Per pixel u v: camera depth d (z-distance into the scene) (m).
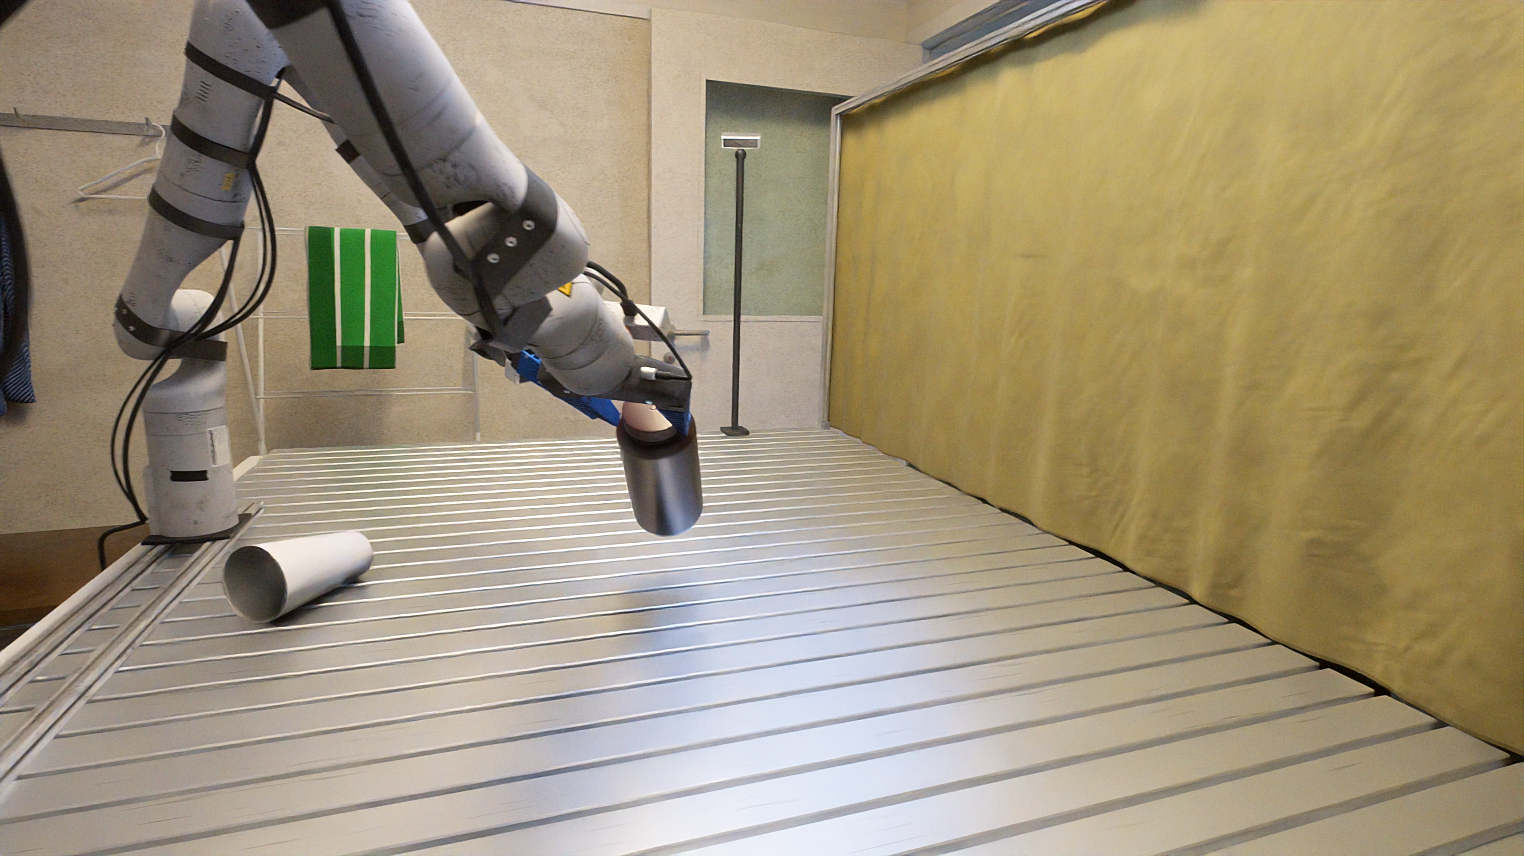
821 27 2.855
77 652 0.786
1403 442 0.764
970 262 1.430
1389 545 0.781
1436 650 0.732
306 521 1.194
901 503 1.379
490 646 0.817
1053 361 1.227
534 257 0.491
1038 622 0.912
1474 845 0.577
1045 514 1.244
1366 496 0.795
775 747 0.657
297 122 2.389
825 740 0.669
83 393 2.346
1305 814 0.594
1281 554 0.874
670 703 0.719
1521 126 0.664
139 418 2.405
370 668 0.766
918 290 1.615
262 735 0.653
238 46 0.810
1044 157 1.229
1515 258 0.669
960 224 1.446
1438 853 0.562
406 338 2.606
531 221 0.472
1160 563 1.045
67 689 0.684
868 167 1.799
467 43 2.496
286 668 0.762
